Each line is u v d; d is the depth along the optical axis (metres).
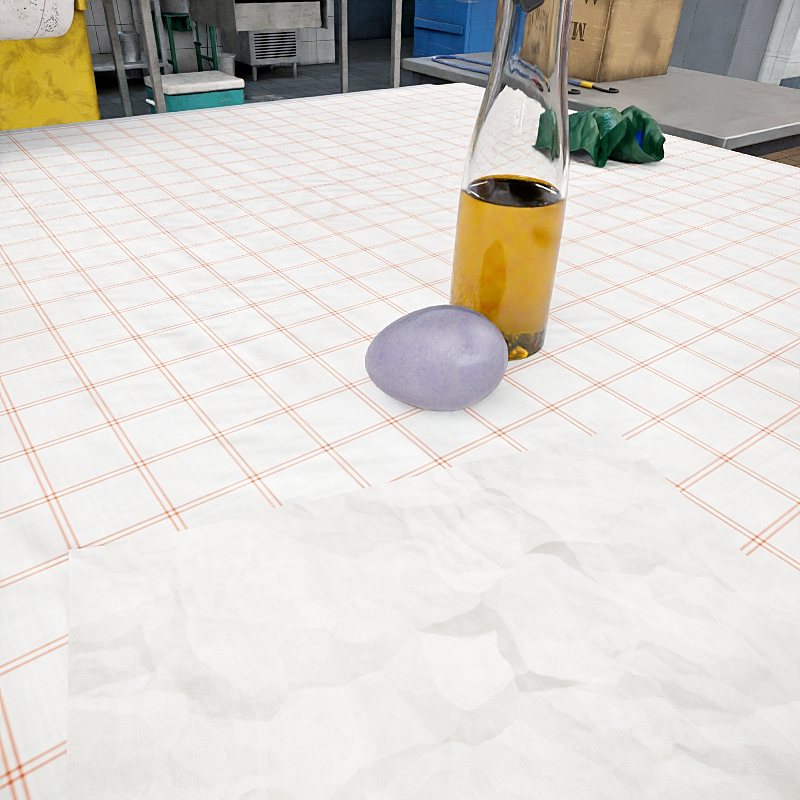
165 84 3.000
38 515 0.309
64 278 0.514
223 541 0.298
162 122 0.925
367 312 0.482
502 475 0.340
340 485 0.331
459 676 0.247
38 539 0.297
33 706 0.234
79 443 0.352
